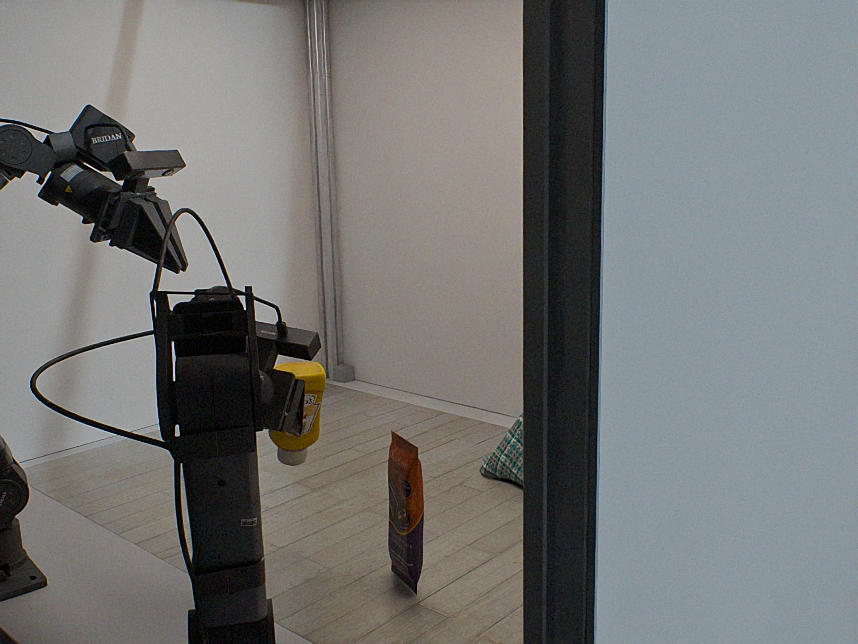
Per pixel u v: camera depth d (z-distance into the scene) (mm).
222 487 700
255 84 1877
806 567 688
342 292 2083
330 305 2067
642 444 444
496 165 1710
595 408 408
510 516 1308
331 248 2059
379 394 1975
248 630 777
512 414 1791
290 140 1967
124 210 1095
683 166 441
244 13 1835
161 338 670
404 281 1936
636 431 437
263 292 1961
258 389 657
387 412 1837
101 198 1102
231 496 709
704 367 491
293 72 1950
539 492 439
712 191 471
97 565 1184
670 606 496
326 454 1592
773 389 582
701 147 454
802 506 661
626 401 425
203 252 1829
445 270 1848
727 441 531
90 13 1586
